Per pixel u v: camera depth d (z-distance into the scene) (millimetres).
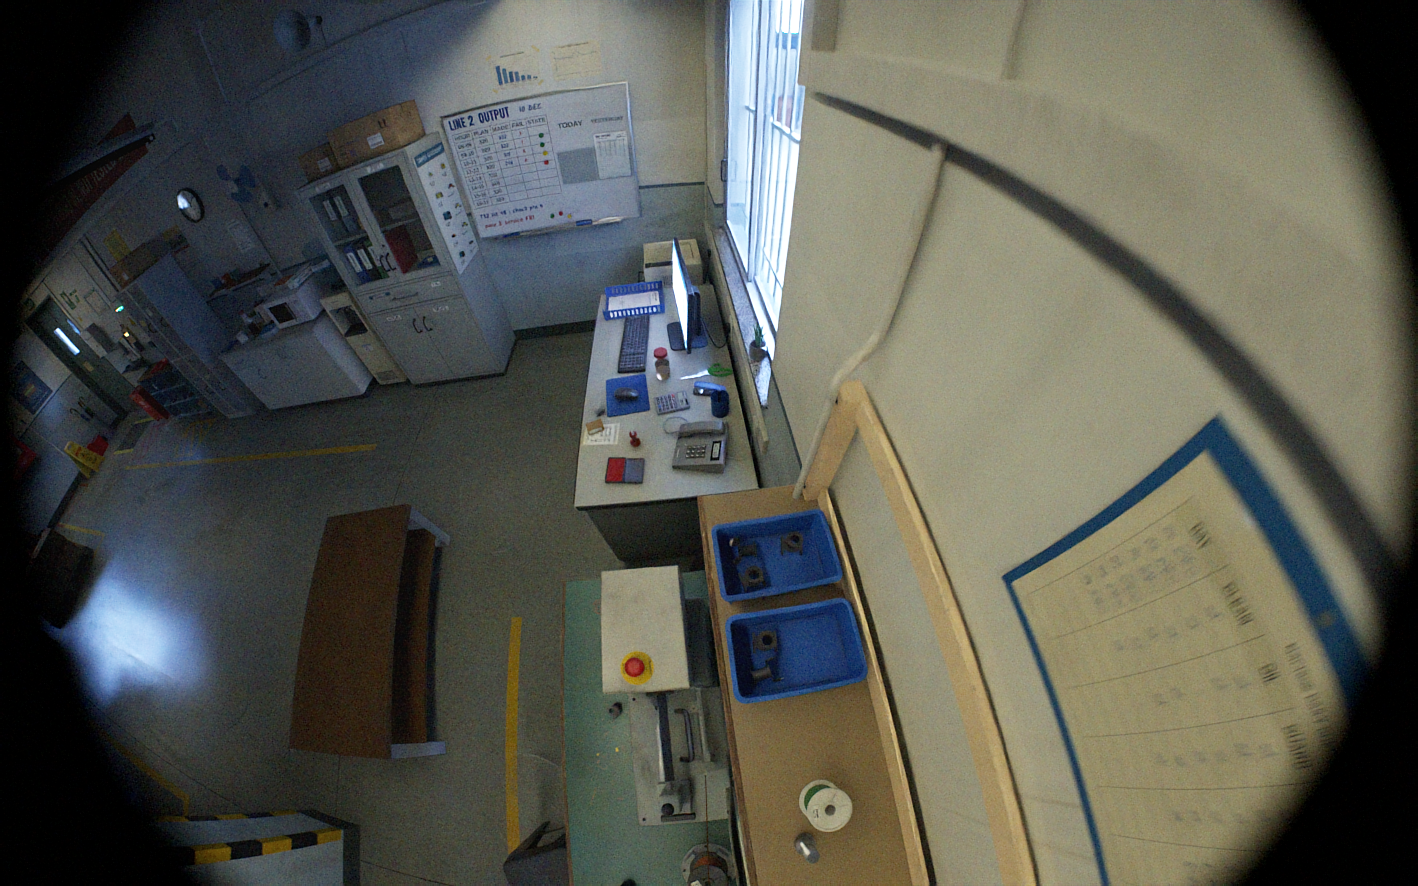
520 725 1356
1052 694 210
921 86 264
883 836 354
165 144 955
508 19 1400
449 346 2523
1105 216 143
